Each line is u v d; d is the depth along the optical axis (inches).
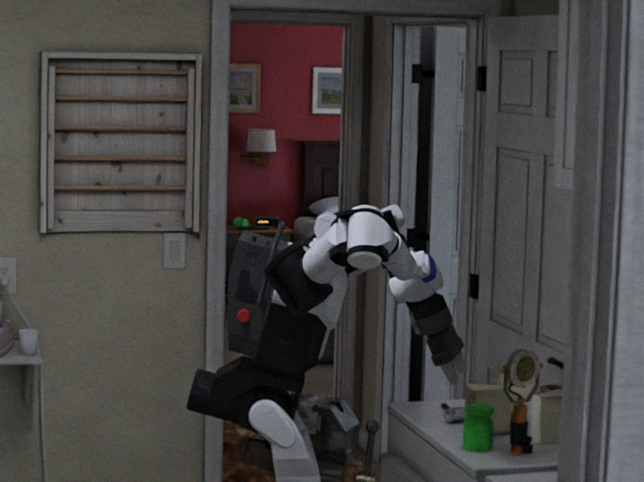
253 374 145.48
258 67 435.49
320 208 429.76
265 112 438.55
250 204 440.90
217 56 191.15
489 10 200.37
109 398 193.72
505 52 192.90
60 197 188.46
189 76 189.28
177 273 194.02
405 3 197.01
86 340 191.95
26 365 190.11
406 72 255.29
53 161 186.10
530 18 183.89
